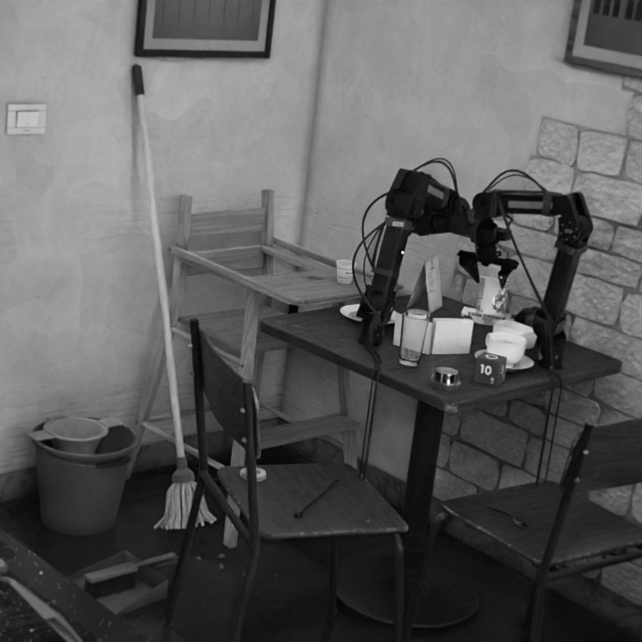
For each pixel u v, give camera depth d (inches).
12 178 162.87
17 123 160.78
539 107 162.82
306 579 164.14
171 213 179.00
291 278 168.84
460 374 144.74
